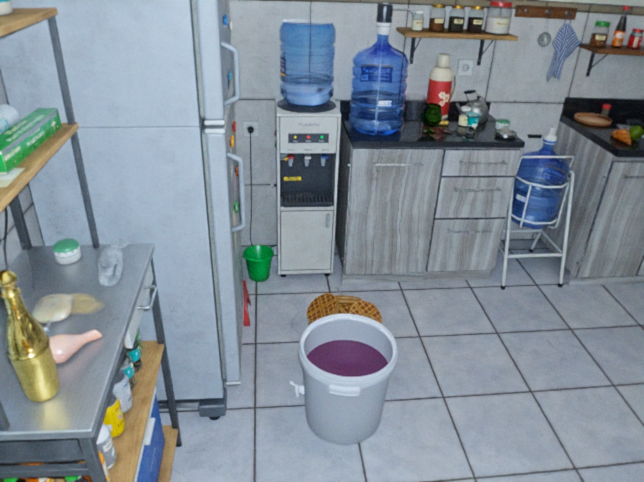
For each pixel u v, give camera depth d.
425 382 2.325
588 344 2.578
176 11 1.331
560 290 2.980
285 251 2.897
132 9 1.317
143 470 1.548
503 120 2.714
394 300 2.849
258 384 2.283
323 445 2.017
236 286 1.905
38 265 1.438
